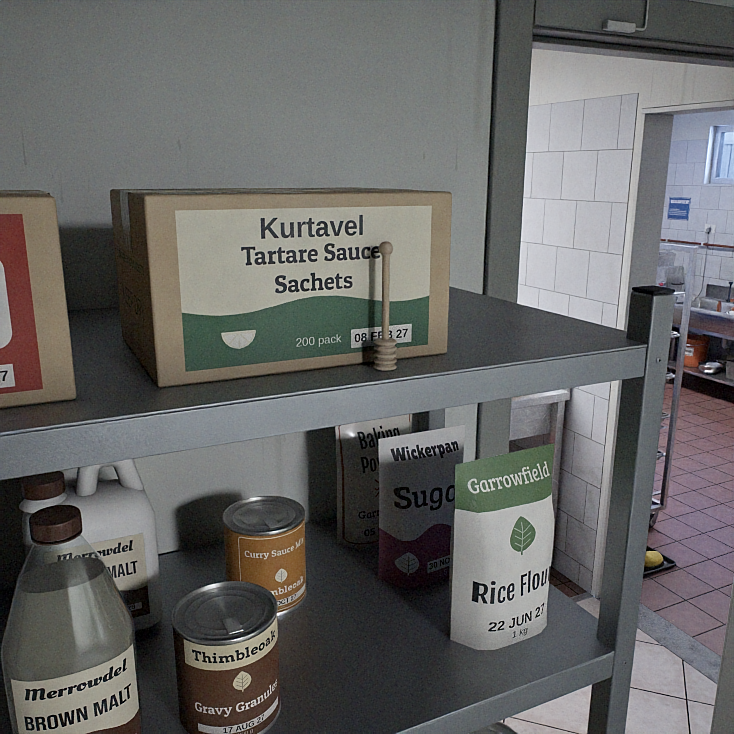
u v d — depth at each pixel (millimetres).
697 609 3174
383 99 1032
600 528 3182
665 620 3092
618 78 2806
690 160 6672
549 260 3277
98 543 800
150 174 917
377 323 647
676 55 1308
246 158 965
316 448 1118
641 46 1267
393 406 613
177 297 564
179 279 561
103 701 619
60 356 534
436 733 729
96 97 869
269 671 696
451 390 636
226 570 904
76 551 791
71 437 500
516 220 1168
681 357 3644
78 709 608
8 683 600
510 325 818
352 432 1027
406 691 761
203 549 1046
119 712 632
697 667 2799
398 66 1030
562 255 3197
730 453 4941
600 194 2954
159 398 551
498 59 1086
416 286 655
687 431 5358
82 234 898
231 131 949
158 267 552
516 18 1082
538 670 794
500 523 798
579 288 3125
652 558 3485
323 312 621
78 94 860
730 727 2045
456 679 779
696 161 6617
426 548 943
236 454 1061
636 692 2667
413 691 761
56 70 844
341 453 1027
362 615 891
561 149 3127
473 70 1085
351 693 758
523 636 844
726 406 5935
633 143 2774
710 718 2541
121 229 661
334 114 1005
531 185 3331
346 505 1042
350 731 707
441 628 866
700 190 6614
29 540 776
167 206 545
